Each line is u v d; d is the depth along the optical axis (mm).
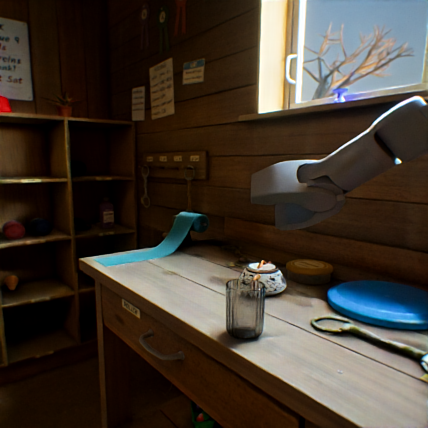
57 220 2065
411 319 657
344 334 638
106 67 2210
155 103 1837
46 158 2072
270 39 1283
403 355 568
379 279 941
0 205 1969
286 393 499
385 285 825
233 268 1036
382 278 947
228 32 1380
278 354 570
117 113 2191
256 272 822
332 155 521
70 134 2131
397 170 942
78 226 2050
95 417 1596
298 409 485
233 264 1055
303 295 826
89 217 2267
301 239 1178
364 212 1024
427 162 885
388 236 978
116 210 2280
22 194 2026
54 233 1969
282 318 703
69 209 1874
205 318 702
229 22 1370
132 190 2079
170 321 729
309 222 576
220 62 1430
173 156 1725
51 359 1954
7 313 2067
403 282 918
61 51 2050
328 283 909
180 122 1689
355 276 965
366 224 1023
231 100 1406
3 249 2008
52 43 2017
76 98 2133
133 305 942
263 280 808
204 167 1546
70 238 1893
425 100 876
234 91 1388
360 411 440
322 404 454
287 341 612
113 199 2299
